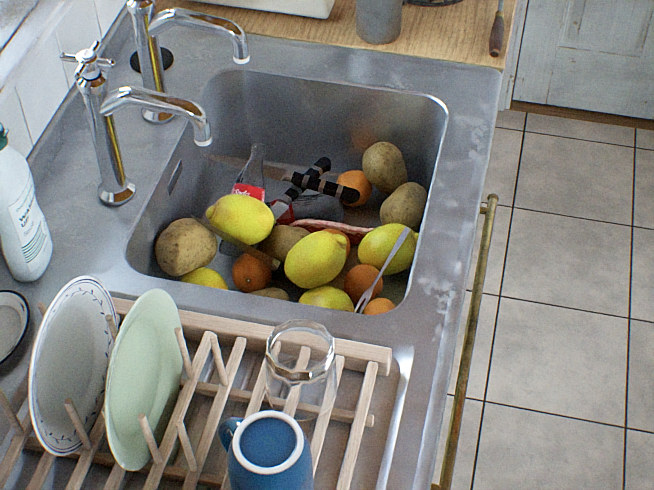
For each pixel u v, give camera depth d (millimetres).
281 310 1226
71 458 1094
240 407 1137
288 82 1550
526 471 2059
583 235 2508
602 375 2221
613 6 2568
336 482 1075
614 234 2510
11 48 1248
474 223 1325
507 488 2032
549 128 2782
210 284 1401
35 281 1257
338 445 1105
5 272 1267
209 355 1188
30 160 1348
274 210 1512
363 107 1550
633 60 2669
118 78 1532
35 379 985
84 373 1103
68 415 1075
